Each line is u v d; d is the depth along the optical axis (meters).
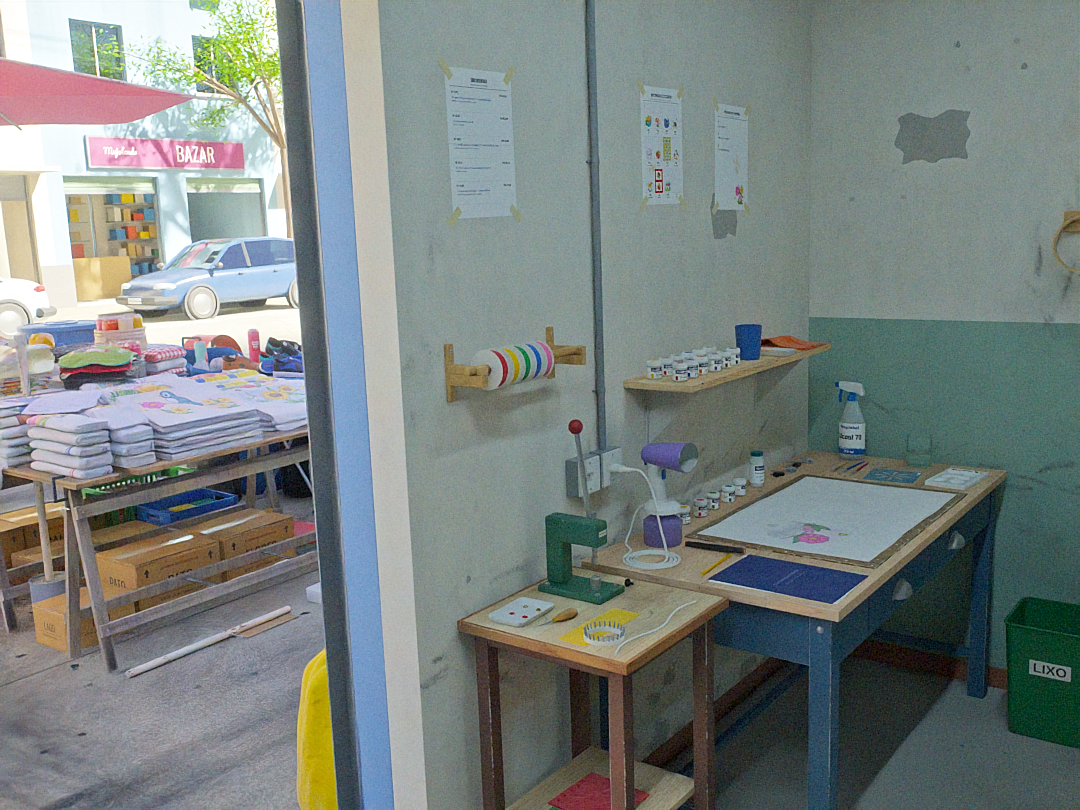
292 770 3.083
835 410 3.620
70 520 3.814
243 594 4.599
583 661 2.015
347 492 2.193
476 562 2.274
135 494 3.932
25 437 3.949
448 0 2.068
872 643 3.672
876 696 3.410
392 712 2.223
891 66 3.321
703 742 2.315
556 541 2.339
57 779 3.082
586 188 2.496
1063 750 3.030
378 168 1.987
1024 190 3.149
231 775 3.067
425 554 2.141
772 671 3.592
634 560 2.535
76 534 3.776
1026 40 3.080
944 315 3.349
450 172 2.111
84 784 3.048
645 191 2.708
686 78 2.831
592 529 2.273
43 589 4.258
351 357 2.118
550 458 2.464
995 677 3.435
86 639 4.073
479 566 2.284
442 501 2.170
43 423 3.796
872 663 3.659
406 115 2.000
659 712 2.986
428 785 2.204
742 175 3.138
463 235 2.158
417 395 2.085
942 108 3.250
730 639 2.392
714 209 3.014
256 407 4.294
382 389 2.080
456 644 2.242
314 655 3.910
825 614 2.197
